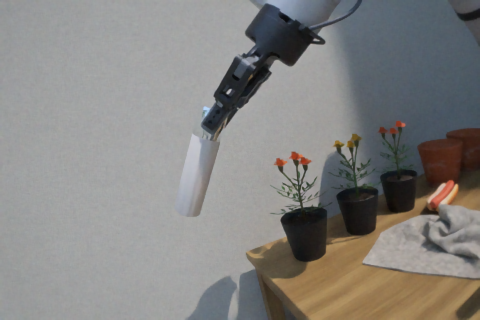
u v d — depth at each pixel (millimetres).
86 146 507
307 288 415
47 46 460
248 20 586
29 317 484
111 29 498
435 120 816
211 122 343
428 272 348
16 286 473
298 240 482
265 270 502
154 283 572
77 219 511
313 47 642
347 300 359
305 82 643
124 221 542
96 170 517
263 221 639
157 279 573
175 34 540
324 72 657
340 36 665
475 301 259
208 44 564
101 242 530
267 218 642
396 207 573
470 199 514
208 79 571
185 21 543
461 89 866
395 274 378
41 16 447
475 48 900
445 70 824
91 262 526
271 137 627
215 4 559
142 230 555
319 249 486
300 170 658
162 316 583
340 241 533
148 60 529
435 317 267
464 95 875
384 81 724
